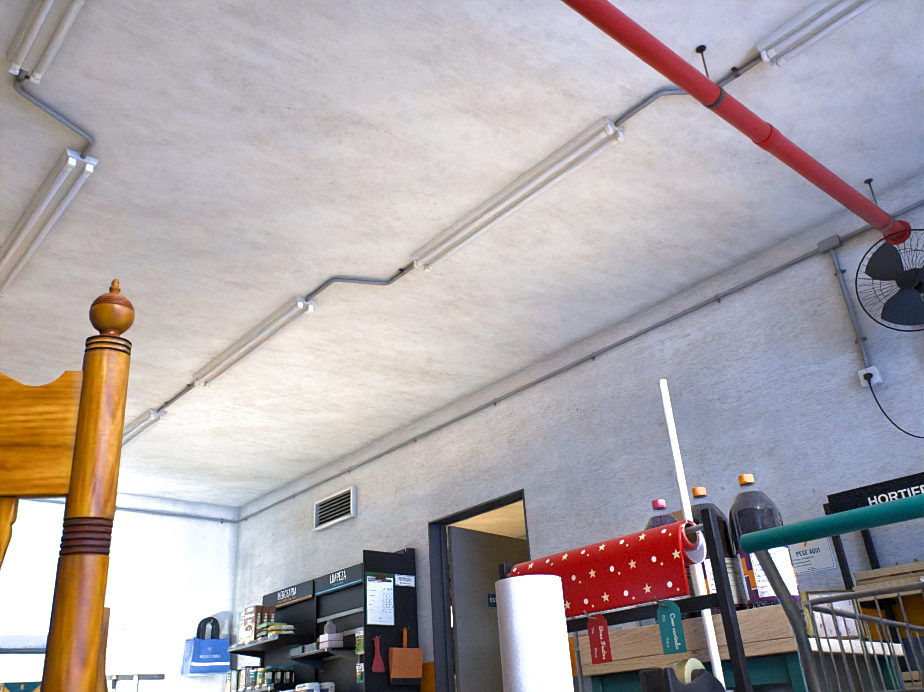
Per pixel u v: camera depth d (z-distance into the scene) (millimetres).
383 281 4246
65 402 696
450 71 2946
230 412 5739
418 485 5913
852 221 3890
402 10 2691
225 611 7512
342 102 3053
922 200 3644
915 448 3439
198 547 7564
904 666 3252
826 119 3321
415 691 5327
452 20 2741
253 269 4064
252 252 3926
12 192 3419
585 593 1649
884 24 2891
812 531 1175
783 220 3967
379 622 5326
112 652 6774
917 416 3463
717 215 3891
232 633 7454
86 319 4418
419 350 5023
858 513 1134
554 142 3334
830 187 3301
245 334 4682
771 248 4181
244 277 4127
